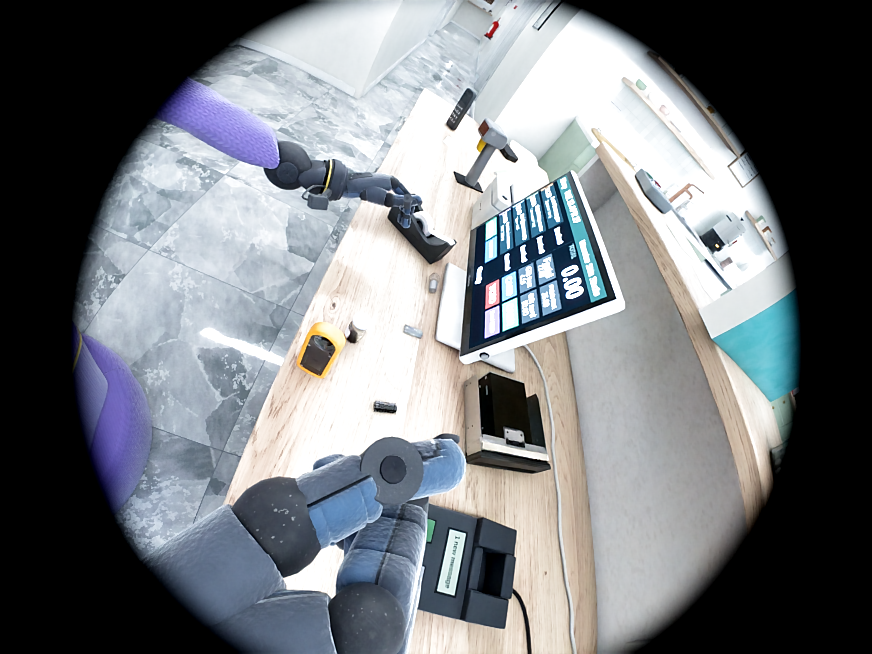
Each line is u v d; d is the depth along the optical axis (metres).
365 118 2.410
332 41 2.163
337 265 0.569
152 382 0.917
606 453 0.621
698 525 0.420
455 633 0.373
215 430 0.957
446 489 0.090
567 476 0.608
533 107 2.434
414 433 0.487
